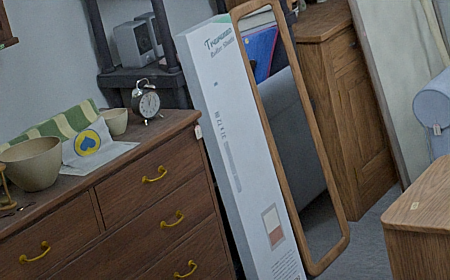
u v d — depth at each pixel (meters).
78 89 3.273
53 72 3.182
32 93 3.104
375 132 4.097
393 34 4.081
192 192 3.044
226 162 3.187
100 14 3.376
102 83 3.323
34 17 3.124
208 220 3.109
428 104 3.419
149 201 2.878
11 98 3.031
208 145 3.190
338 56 3.860
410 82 4.139
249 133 3.307
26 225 2.483
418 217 2.625
